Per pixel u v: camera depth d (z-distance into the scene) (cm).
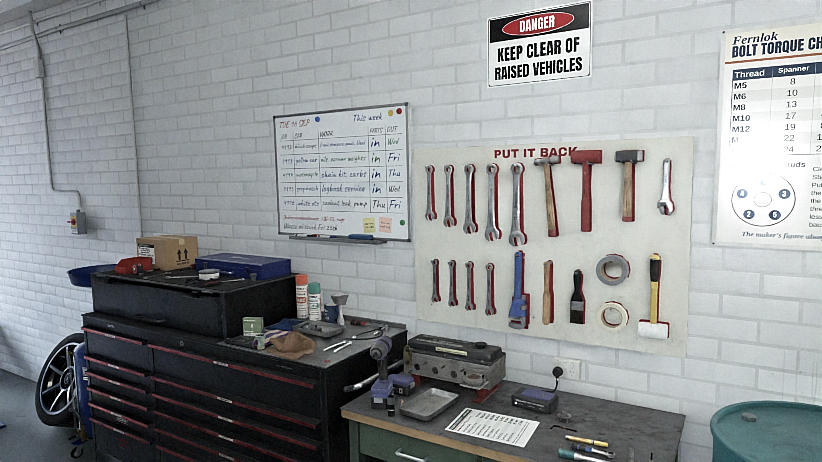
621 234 213.7
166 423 283.4
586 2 214.5
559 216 226.0
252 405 242.1
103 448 320.2
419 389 237.6
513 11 230.7
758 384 196.9
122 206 399.3
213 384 259.5
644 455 179.2
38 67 433.8
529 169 230.7
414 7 255.4
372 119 272.7
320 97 290.7
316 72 290.5
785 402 183.5
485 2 236.8
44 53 435.5
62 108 429.4
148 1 354.3
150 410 290.1
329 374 222.2
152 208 380.1
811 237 183.8
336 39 281.2
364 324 276.6
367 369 244.5
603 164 214.7
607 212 215.7
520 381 246.0
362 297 289.2
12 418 425.3
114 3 379.4
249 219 329.2
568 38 219.5
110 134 397.9
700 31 195.5
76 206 433.3
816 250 183.5
